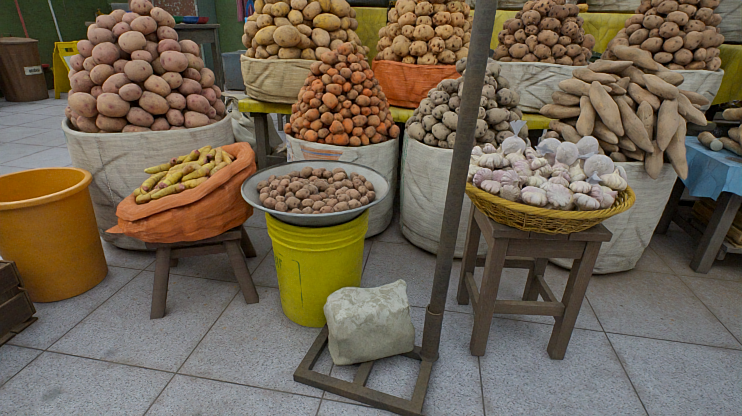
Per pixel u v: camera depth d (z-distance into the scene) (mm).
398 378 1034
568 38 1691
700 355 1139
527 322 1245
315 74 1493
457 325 1224
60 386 982
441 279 951
